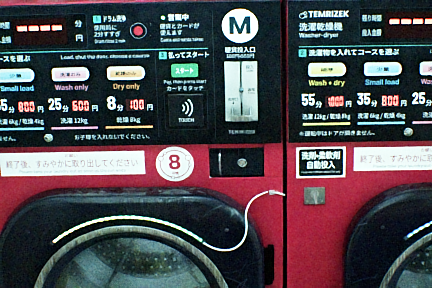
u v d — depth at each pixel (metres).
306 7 2.765
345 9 2.764
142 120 2.882
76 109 2.874
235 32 2.792
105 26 2.793
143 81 2.844
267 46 2.803
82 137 2.902
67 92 2.858
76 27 2.795
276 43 2.800
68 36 2.804
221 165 2.944
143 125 2.887
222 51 2.811
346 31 2.785
